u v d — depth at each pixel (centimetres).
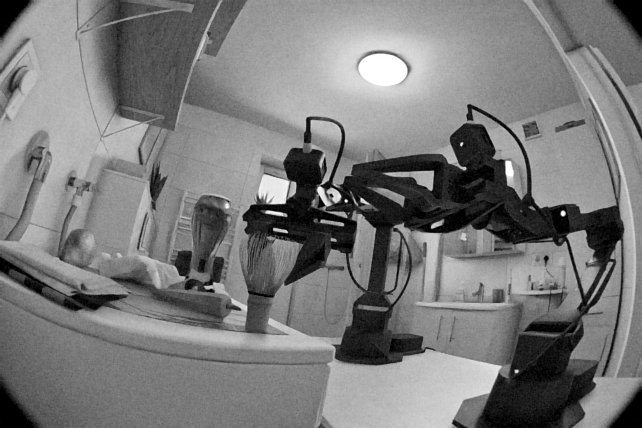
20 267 11.6
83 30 19.4
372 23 118.1
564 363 18.3
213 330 22.6
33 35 9.3
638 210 38.5
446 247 190.7
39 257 17.9
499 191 18.1
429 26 110.9
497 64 122.9
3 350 6.5
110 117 55.8
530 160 157.9
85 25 18.9
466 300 177.0
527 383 18.8
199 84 186.1
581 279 28.3
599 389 15.3
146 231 96.8
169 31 34.7
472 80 145.4
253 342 21.4
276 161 257.5
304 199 37.7
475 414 22.9
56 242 40.1
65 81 24.0
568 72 100.1
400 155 271.2
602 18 40.9
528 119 162.1
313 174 35.0
